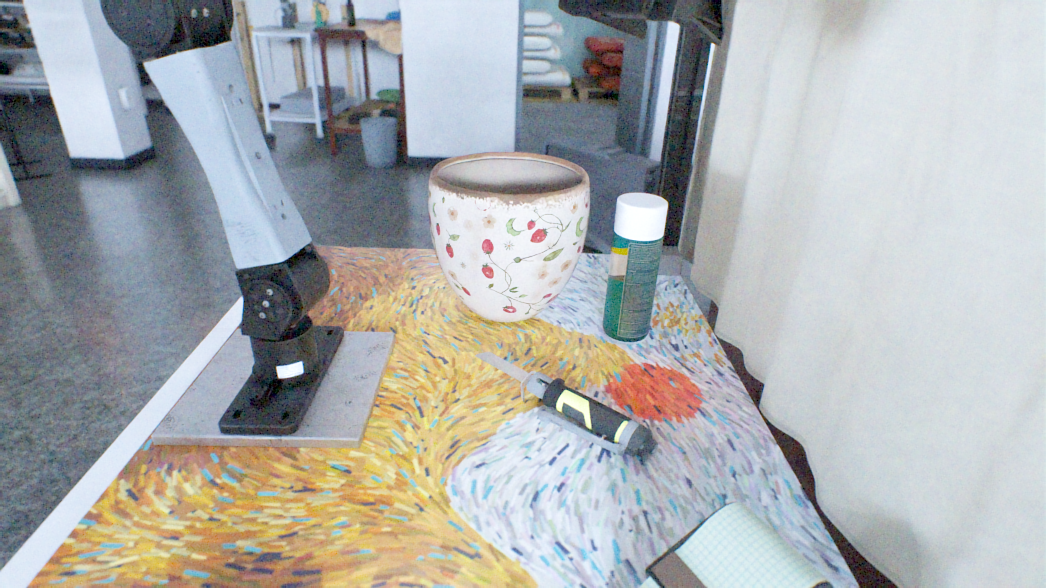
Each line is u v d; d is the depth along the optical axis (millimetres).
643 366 724
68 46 3485
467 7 3698
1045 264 342
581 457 580
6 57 5374
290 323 586
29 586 437
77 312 2221
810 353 579
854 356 507
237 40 5358
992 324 375
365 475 548
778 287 657
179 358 1983
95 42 3501
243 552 470
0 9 5199
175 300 2331
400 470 555
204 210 3223
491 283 719
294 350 613
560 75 6747
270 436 570
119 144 3748
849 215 519
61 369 1904
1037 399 328
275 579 450
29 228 2912
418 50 3803
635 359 737
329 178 3823
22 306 2245
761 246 709
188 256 2695
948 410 408
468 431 607
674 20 446
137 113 3916
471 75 3880
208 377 650
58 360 1947
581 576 462
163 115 5296
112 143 3744
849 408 498
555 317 824
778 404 624
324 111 4642
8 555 1298
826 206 540
